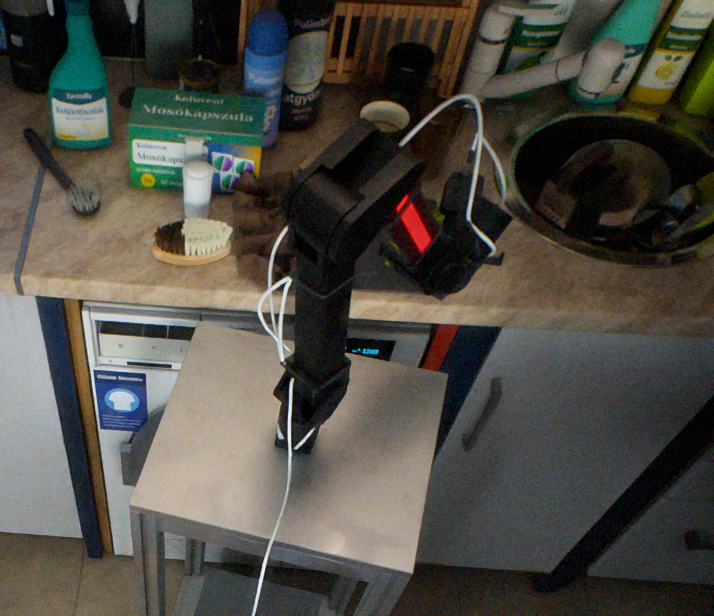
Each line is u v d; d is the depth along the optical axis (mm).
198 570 1866
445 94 1469
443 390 1181
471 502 1722
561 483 1641
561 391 1408
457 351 1343
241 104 1288
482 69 1405
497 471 1620
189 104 1285
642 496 1665
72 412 1556
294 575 2063
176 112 1275
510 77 1391
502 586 2061
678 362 1333
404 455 1123
